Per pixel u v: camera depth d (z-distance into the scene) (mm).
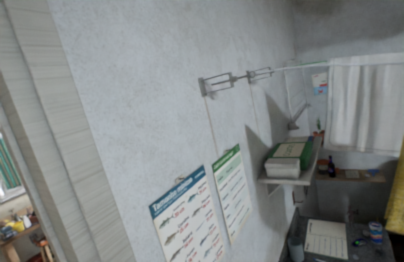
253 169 929
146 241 436
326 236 1269
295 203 1517
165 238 471
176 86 553
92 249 348
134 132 435
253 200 903
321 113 2160
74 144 330
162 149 495
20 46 285
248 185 873
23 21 288
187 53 603
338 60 755
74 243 327
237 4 931
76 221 332
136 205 424
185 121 572
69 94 329
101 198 358
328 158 2246
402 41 1688
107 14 404
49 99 306
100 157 372
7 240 2230
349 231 1273
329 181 2305
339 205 2322
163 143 499
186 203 539
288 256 1206
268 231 1024
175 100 546
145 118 461
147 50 481
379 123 733
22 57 292
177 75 560
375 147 762
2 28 277
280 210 1209
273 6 1449
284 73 1427
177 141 540
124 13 437
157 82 499
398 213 455
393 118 710
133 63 446
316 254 1173
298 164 872
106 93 391
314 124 2227
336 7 1852
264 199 1012
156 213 457
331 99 798
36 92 299
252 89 994
